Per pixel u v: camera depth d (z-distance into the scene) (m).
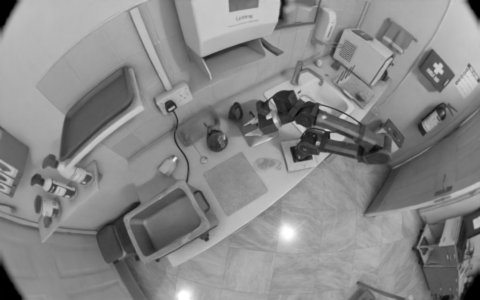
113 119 0.295
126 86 0.341
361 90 0.903
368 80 0.904
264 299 0.994
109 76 0.347
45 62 0.149
